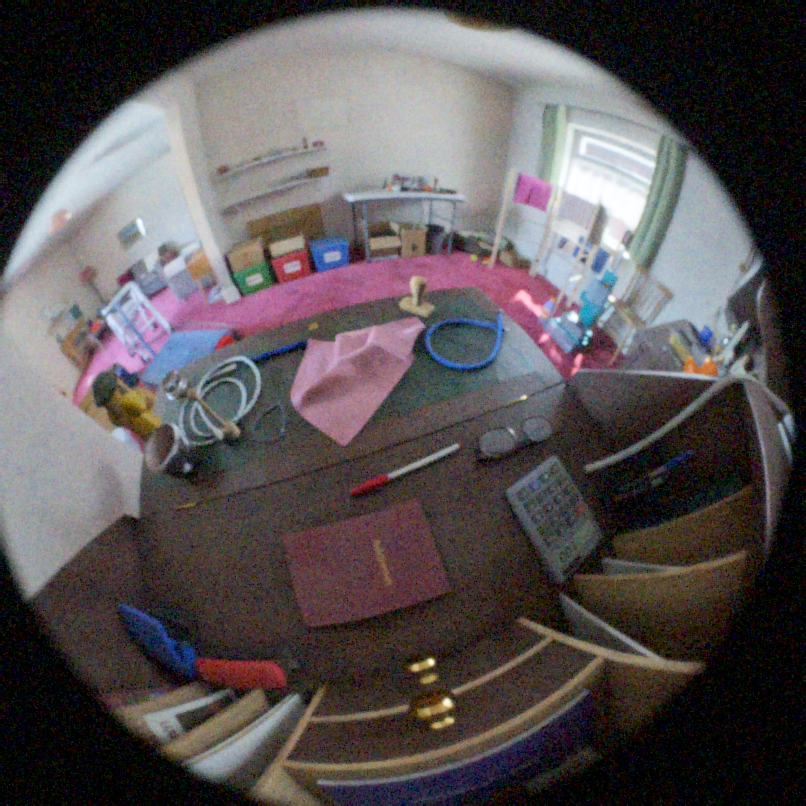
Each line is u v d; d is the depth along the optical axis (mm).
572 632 140
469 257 2239
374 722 70
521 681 74
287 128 883
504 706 55
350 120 983
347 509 252
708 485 83
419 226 2002
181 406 329
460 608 189
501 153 1437
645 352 275
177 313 1951
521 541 223
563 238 1444
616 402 249
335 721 72
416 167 1617
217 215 1296
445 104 861
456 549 225
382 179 1692
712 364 132
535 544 210
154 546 200
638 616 73
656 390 172
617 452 259
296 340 397
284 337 404
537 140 953
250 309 1748
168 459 211
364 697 109
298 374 352
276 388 341
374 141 1261
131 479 427
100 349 1925
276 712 81
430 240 2062
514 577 202
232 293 1790
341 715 81
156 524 219
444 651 162
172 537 214
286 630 173
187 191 786
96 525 225
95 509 242
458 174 1738
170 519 227
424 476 271
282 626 175
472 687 92
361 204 1908
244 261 1604
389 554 214
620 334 1466
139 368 1498
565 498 230
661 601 54
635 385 207
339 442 293
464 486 263
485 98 704
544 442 287
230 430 280
